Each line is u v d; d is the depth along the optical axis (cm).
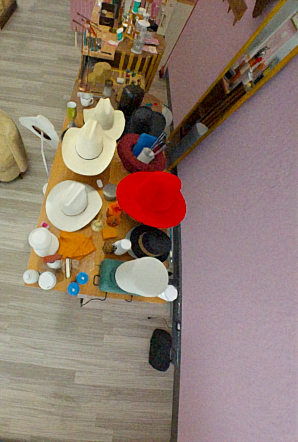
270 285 85.0
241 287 102.1
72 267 80.3
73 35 289.2
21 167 174.9
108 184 88.3
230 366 99.4
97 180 93.0
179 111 214.5
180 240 180.8
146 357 154.8
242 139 113.5
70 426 134.5
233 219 115.4
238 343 97.5
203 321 129.5
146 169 82.3
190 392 127.7
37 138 211.1
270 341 80.3
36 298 160.5
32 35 278.6
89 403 140.6
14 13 297.3
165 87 267.6
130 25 119.1
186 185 181.9
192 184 170.8
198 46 180.8
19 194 187.5
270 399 74.9
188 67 200.3
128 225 88.6
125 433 136.3
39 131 122.2
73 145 81.9
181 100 211.6
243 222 107.0
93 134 68.1
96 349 153.2
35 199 187.5
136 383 148.0
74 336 154.6
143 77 135.4
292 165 80.5
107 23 131.0
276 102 90.5
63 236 82.0
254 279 94.5
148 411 142.4
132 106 98.5
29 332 152.0
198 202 157.8
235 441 86.1
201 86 169.1
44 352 148.7
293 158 80.3
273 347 78.4
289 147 82.5
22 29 282.1
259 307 89.0
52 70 253.2
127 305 166.3
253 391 83.3
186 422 124.7
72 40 283.8
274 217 87.5
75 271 80.0
